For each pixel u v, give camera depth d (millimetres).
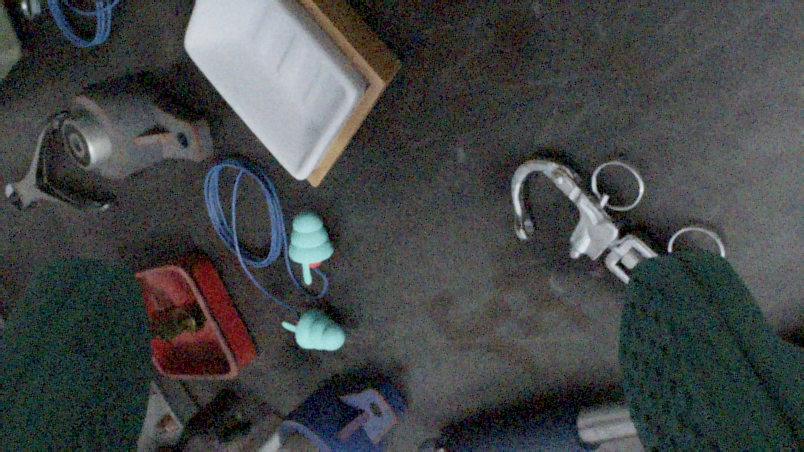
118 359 97
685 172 330
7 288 1047
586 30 330
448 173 418
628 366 110
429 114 408
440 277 460
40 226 852
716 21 294
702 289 93
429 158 422
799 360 80
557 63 346
